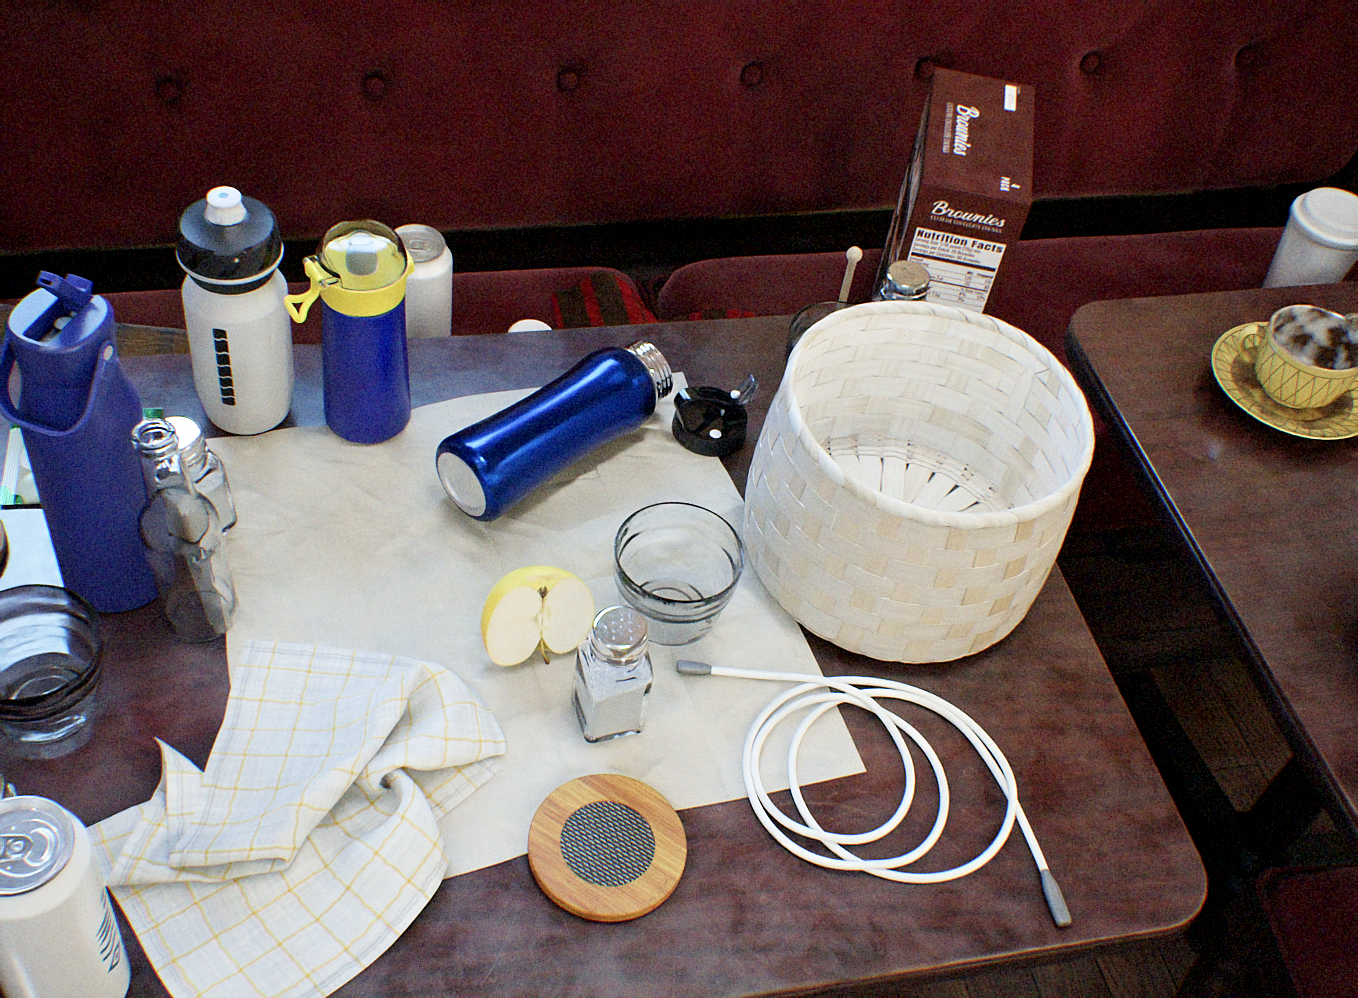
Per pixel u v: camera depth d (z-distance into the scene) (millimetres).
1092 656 1142
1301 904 1329
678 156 1670
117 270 1719
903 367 1203
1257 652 1166
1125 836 1042
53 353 898
